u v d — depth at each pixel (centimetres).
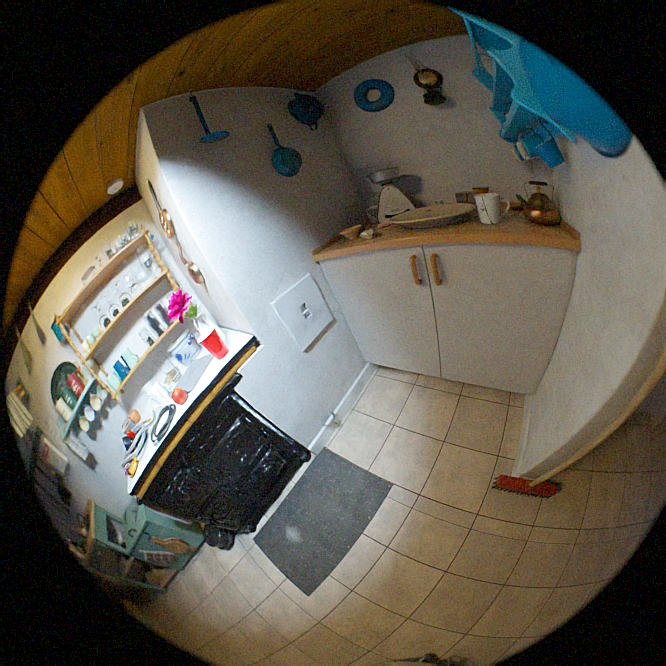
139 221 56.4
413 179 86.0
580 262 28.4
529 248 39.3
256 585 46.1
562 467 28.0
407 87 40.7
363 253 75.9
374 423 113.9
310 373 100.3
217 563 55.7
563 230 31.9
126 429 47.6
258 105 41.4
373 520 71.5
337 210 97.0
